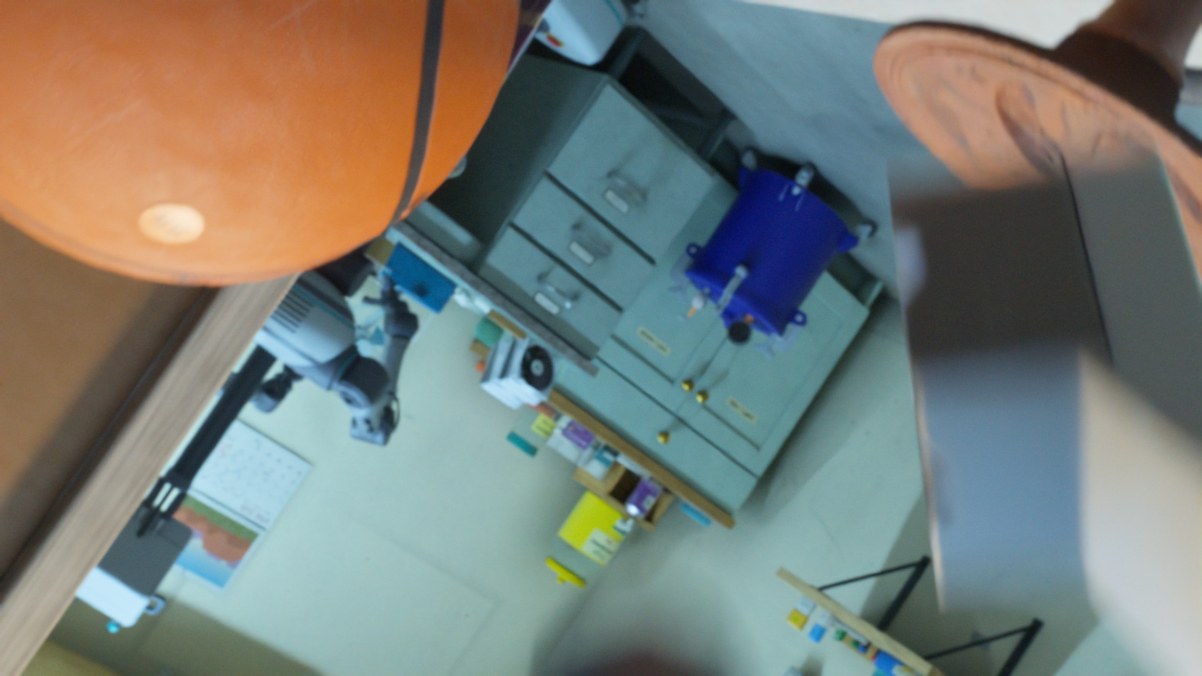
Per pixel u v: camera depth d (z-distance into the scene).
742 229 4.040
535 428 4.295
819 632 3.922
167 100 0.497
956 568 0.089
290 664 4.580
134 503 0.852
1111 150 0.086
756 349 4.115
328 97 0.514
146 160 0.510
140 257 0.556
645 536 5.022
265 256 0.563
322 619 4.592
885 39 0.379
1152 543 0.078
